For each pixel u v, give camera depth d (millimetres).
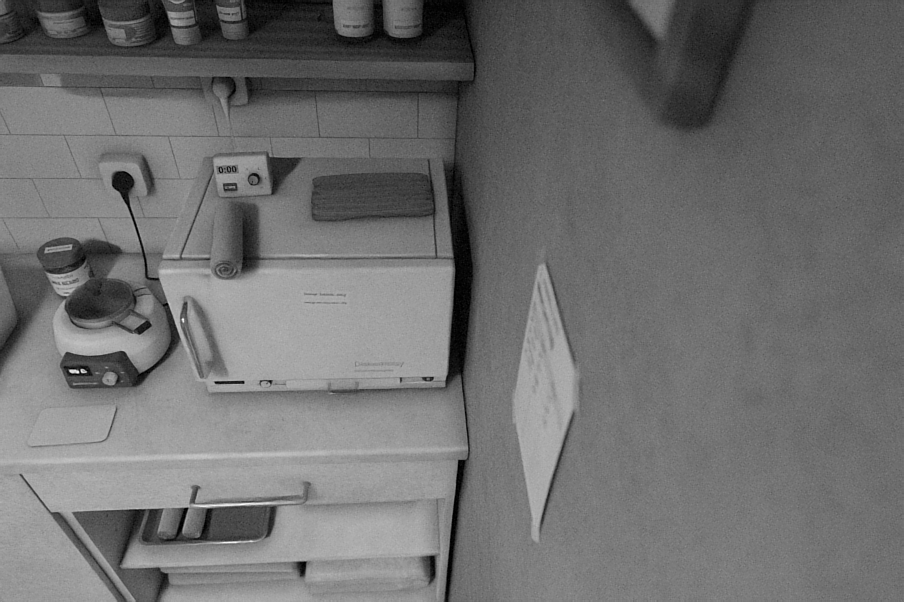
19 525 1208
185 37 950
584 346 412
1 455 1061
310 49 967
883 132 156
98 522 1336
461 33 1043
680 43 220
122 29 923
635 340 322
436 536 1515
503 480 748
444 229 1022
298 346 1044
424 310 1006
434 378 1176
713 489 243
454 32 1045
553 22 484
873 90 159
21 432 1095
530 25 568
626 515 338
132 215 1325
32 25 985
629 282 330
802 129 187
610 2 291
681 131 267
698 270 253
